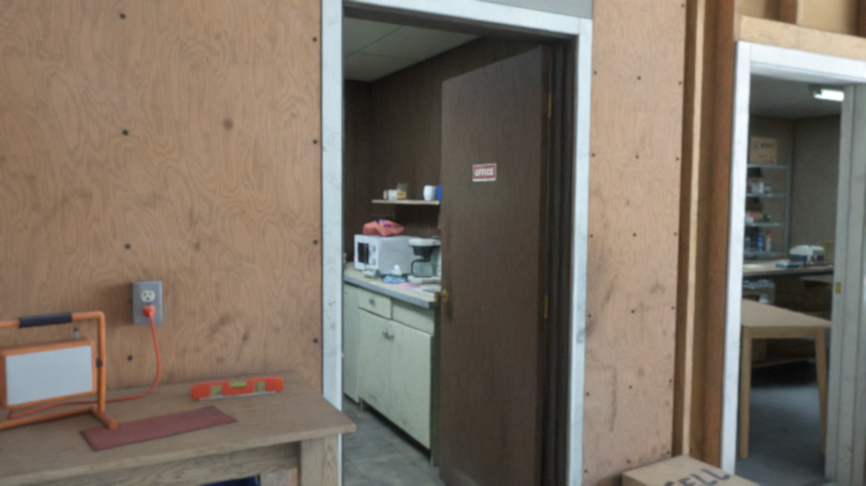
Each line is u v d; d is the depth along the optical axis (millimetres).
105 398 1685
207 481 1436
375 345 4178
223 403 1652
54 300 1695
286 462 1513
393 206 5216
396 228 4830
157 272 1802
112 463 1285
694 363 2911
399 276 4528
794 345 5604
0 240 1634
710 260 2898
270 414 1571
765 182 7884
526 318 2628
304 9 1938
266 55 1897
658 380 2677
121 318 1768
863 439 3337
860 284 3272
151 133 1774
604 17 2440
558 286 2497
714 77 2859
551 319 2528
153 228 1790
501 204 2785
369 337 4268
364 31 3881
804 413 4503
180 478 1410
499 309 2817
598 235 2490
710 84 2850
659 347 2669
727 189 2813
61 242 1694
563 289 2477
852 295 3299
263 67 1896
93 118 1709
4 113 1622
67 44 1673
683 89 2742
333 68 1985
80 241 1713
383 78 5339
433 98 4564
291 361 1985
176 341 1835
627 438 2620
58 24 1662
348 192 5531
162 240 1802
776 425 4257
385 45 4240
